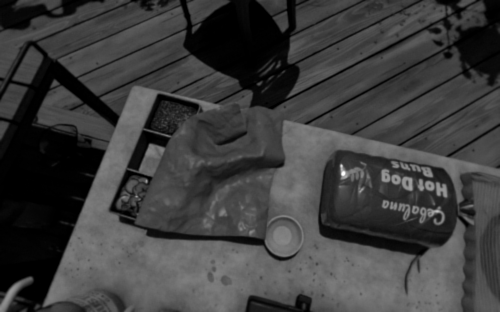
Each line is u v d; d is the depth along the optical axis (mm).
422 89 1501
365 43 1581
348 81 1512
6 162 542
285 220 571
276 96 1486
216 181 570
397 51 1567
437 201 500
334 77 1519
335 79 1516
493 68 1539
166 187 530
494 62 1550
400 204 498
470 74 1528
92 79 1506
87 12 1628
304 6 1649
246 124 627
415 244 536
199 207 551
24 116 560
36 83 569
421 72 1529
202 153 567
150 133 601
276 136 621
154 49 1561
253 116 625
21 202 772
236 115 592
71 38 1578
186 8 1487
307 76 1520
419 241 509
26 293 1215
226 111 587
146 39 1580
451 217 493
